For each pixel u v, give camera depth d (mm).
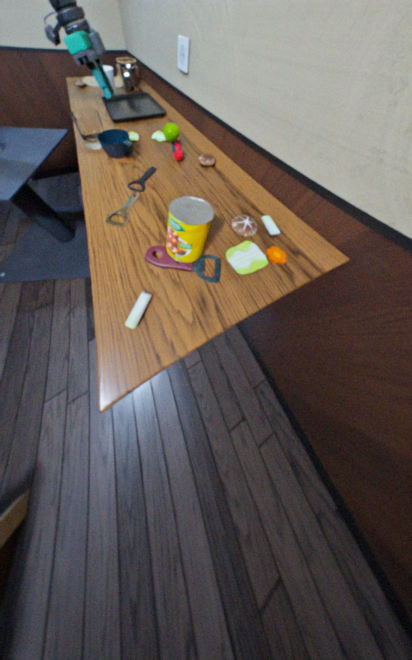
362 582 617
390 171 255
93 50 448
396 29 226
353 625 589
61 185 1683
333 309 398
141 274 301
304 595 599
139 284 290
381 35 235
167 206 409
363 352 376
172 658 557
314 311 446
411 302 284
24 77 1216
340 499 636
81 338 910
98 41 440
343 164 296
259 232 365
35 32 1111
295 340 550
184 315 262
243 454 709
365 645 581
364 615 597
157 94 962
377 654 579
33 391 802
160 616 576
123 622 574
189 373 831
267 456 710
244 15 384
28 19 1075
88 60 455
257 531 636
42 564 612
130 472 682
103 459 698
